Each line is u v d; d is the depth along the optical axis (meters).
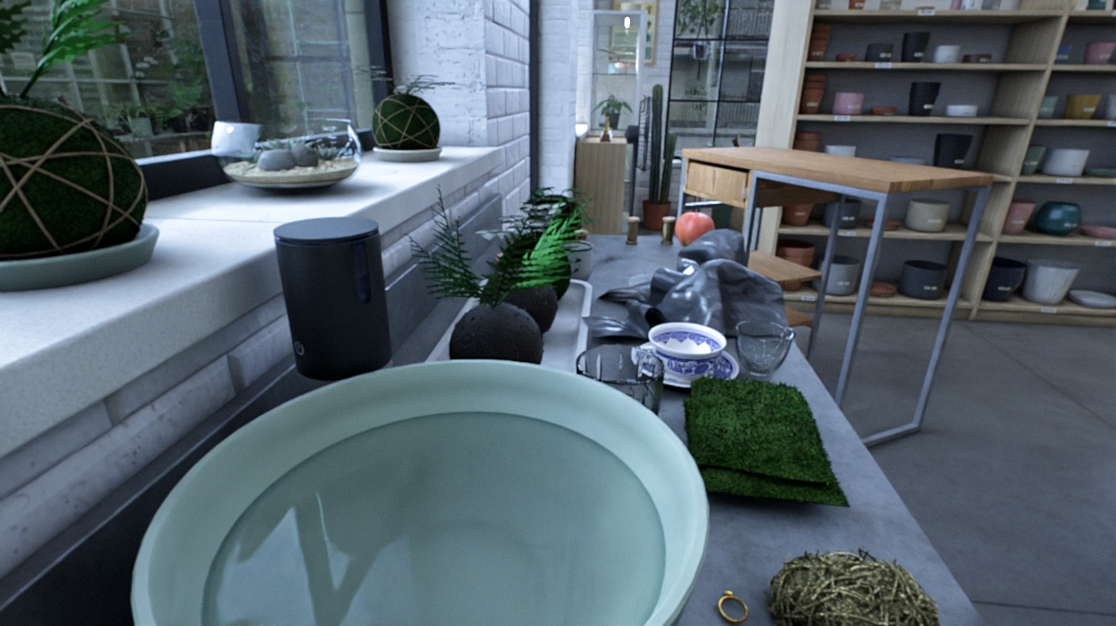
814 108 3.097
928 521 1.740
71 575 0.298
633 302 0.791
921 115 3.046
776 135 3.306
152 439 0.375
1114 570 1.570
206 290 0.375
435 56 1.212
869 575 0.355
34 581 0.279
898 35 3.142
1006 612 1.437
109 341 0.304
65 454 0.315
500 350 0.573
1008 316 3.297
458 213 1.064
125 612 0.334
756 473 0.458
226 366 0.444
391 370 0.416
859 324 1.829
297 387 0.505
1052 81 3.143
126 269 0.381
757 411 0.519
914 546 0.430
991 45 3.112
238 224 0.520
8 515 0.288
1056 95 3.166
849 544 0.431
